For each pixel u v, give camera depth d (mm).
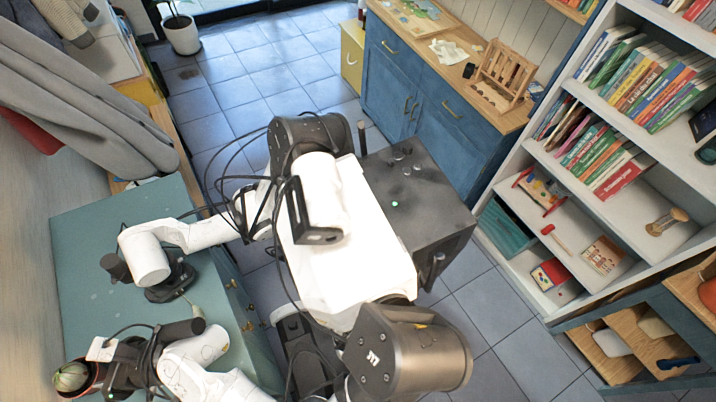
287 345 1553
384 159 591
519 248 1834
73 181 1332
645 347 1439
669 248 1246
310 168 456
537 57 1611
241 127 2525
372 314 462
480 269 2020
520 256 1992
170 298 928
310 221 425
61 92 850
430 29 1845
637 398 1692
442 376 450
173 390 590
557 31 1482
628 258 1598
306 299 516
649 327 1436
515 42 1680
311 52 3072
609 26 1098
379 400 419
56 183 1193
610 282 1526
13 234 860
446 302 1899
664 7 952
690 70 956
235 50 3023
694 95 969
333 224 423
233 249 1997
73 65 921
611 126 1219
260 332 1498
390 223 530
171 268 766
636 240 1257
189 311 913
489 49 1456
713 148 1086
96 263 969
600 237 1620
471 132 1654
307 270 517
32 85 778
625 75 1101
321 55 3057
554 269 1817
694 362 1265
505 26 1693
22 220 920
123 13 2662
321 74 2912
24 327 759
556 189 1679
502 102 1549
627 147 1209
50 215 1064
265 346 1441
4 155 972
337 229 429
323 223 422
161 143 1128
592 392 1695
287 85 2810
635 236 1266
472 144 1686
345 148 705
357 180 575
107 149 985
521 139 1500
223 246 1619
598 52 1140
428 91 1818
